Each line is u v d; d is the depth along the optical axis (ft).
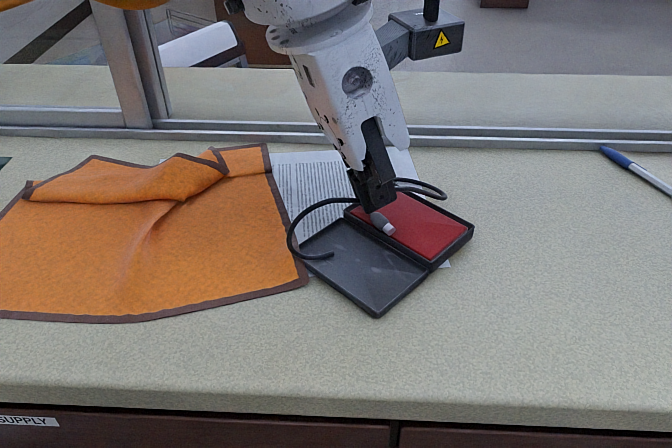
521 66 10.193
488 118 2.295
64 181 1.883
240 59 5.974
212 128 2.213
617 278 1.557
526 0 12.657
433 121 2.276
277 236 1.693
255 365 1.328
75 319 1.438
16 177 1.961
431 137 2.098
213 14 12.496
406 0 13.261
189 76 2.627
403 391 1.272
